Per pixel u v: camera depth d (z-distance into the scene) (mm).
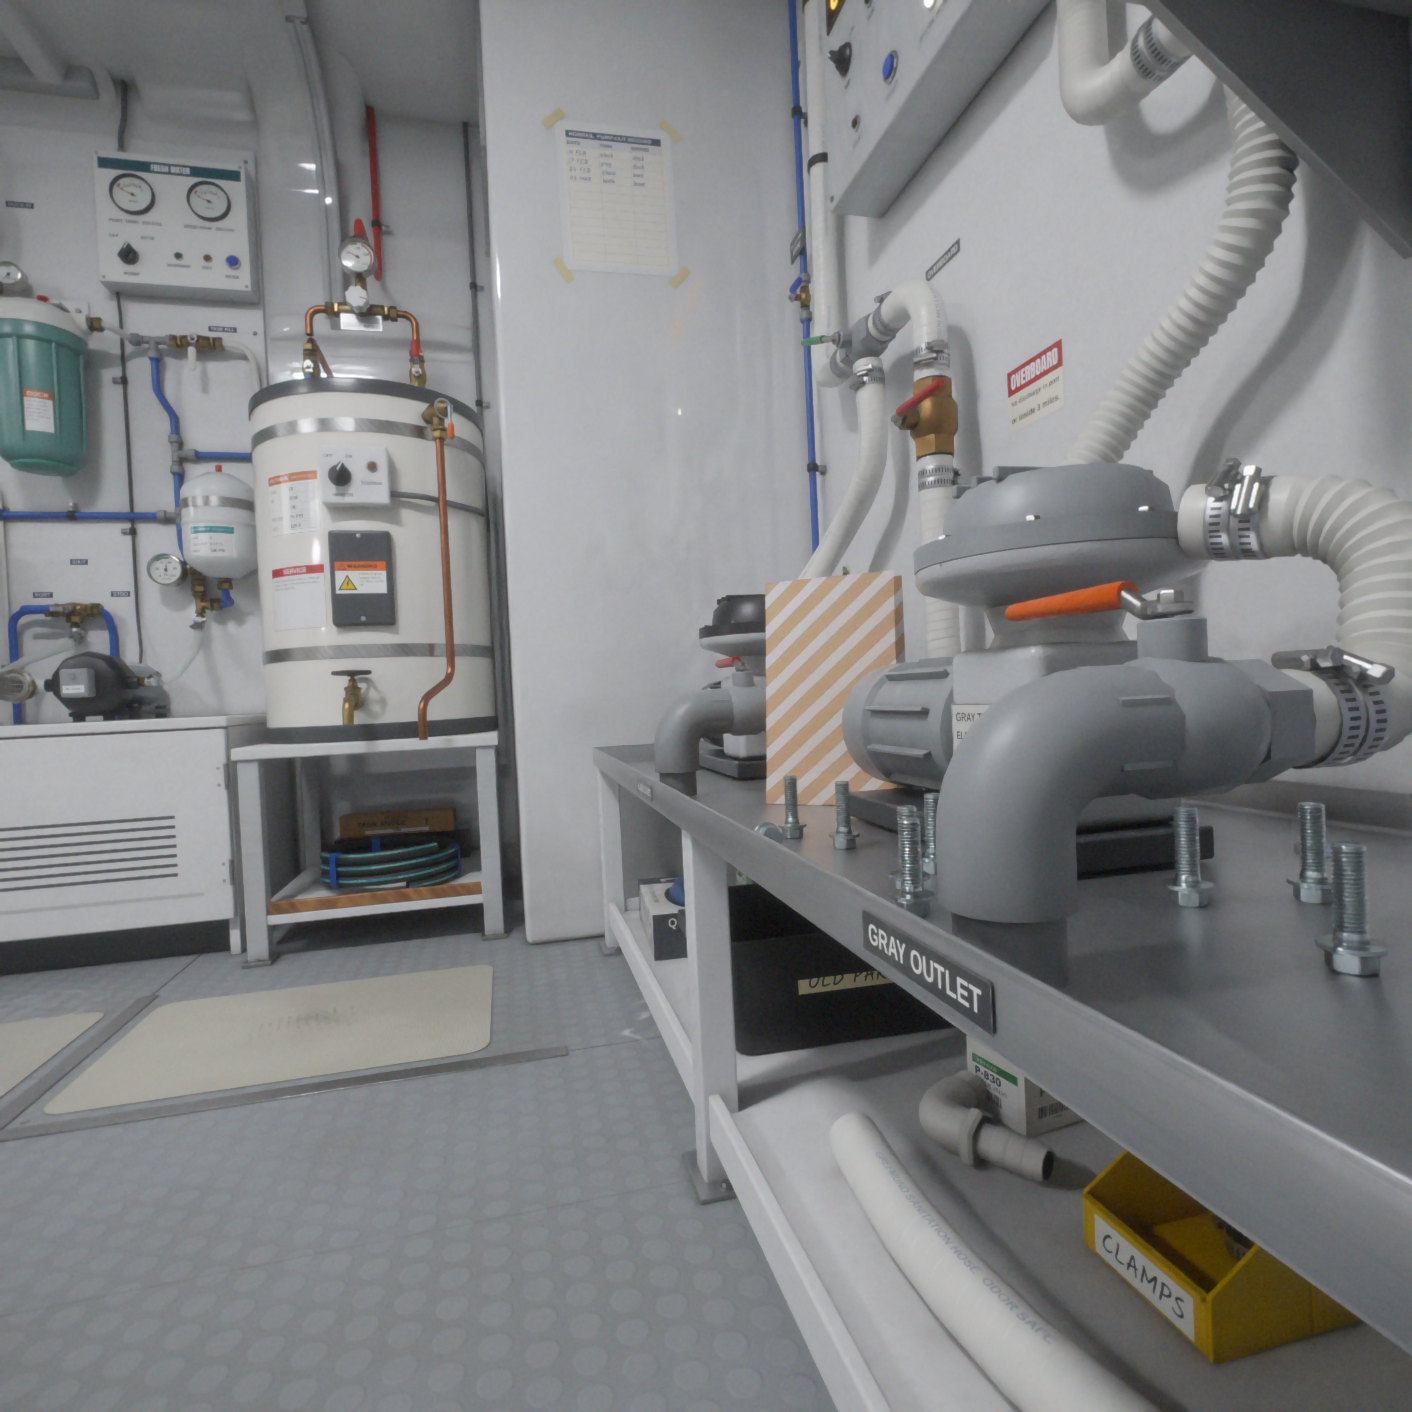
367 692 1536
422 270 2050
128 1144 877
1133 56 667
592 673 1543
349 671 1458
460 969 1397
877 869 538
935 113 1043
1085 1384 403
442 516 1565
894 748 672
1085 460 692
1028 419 953
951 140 1080
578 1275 647
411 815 1929
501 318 1499
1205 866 505
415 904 1547
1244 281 602
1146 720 310
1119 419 682
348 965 1452
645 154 1562
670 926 1202
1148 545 459
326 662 1530
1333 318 605
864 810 710
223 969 1462
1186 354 649
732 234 1607
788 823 664
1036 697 315
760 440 1623
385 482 1514
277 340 1964
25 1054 1123
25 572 1831
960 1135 651
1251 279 604
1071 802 303
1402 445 563
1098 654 500
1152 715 311
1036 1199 613
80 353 1760
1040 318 924
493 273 1505
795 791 665
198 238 1859
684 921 964
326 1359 575
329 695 1531
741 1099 783
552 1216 722
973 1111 661
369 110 1986
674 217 1577
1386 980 312
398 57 1844
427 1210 738
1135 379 673
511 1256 672
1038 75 907
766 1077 825
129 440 1881
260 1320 614
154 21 1719
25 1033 1199
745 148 1613
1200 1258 538
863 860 568
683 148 1582
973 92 1009
